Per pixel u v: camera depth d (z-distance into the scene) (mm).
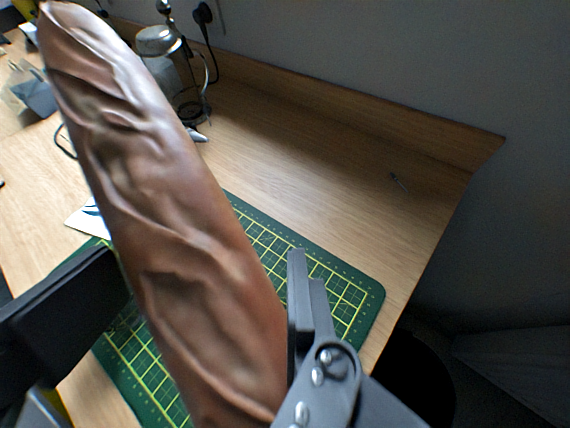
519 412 794
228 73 612
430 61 327
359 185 396
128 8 726
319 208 380
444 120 361
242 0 449
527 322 577
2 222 434
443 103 354
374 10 327
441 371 685
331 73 438
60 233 406
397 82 375
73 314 76
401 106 390
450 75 324
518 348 538
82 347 80
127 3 710
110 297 93
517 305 557
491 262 515
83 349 80
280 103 548
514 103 301
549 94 276
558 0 227
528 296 516
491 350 612
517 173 357
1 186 483
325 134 474
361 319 284
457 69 314
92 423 258
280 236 356
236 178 434
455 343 779
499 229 444
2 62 867
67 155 524
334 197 388
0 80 781
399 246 332
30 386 65
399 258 322
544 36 248
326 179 411
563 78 260
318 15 379
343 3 345
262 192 410
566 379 486
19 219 434
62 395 276
